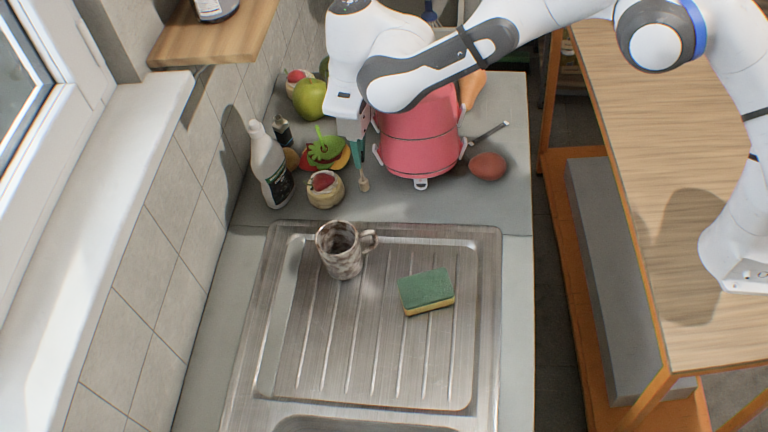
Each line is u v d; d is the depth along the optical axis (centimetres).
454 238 116.6
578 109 250.0
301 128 139.6
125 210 75.3
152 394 94.5
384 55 86.8
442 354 103.7
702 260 108.0
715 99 132.4
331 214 123.8
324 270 116.6
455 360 102.7
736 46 70.6
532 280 109.5
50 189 73.1
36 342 64.9
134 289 89.4
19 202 67.1
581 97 253.9
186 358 106.9
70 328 65.6
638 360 158.4
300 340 108.4
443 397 99.1
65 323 66.1
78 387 74.6
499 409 96.2
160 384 97.2
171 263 101.2
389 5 265.4
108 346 82.2
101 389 80.0
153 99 87.7
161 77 90.7
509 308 106.8
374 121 119.4
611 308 168.8
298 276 116.5
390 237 118.5
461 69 83.2
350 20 89.3
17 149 70.5
